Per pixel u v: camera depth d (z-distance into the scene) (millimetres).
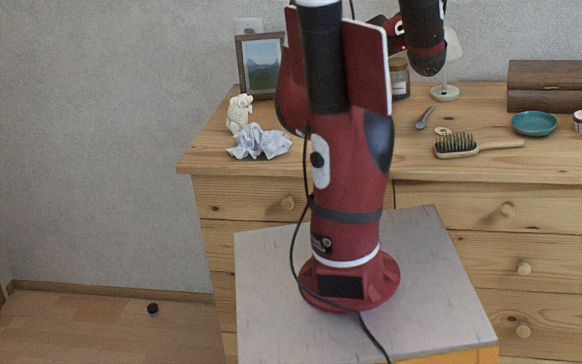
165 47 2462
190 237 2757
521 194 1805
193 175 2024
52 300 2987
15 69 2649
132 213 2780
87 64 2565
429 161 1857
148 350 2667
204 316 2791
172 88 2519
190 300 2868
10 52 2625
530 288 1904
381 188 1465
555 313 1915
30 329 2847
